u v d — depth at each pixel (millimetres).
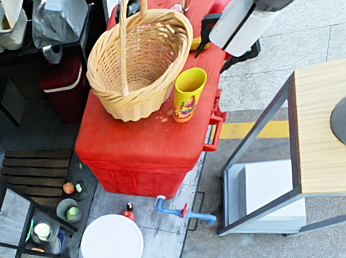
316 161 620
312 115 640
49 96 1271
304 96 655
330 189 599
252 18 386
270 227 1143
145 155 702
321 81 644
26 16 1000
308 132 638
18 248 800
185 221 1122
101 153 767
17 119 1669
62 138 1515
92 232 964
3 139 1743
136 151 711
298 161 643
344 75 625
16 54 1045
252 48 458
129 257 883
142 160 733
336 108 612
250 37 427
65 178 1438
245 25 411
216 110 720
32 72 1407
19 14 963
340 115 594
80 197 1387
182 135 659
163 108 696
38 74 1410
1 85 1512
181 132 662
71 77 1126
